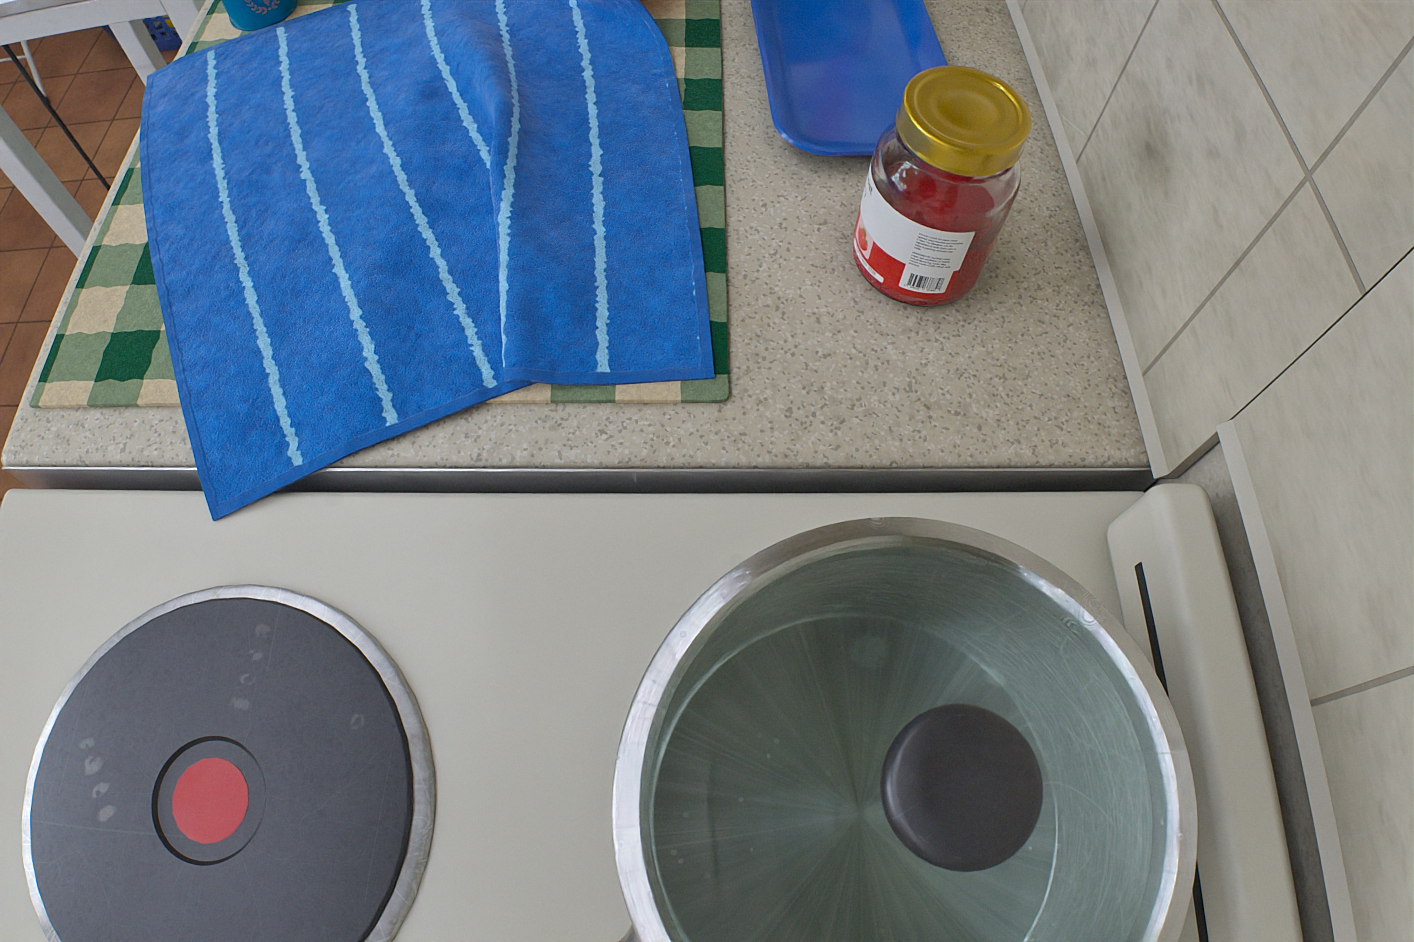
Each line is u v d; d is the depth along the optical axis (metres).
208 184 0.457
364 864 0.307
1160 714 0.244
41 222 1.618
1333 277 0.272
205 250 0.435
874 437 0.400
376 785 0.321
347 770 0.323
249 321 0.414
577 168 0.465
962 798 0.191
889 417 0.405
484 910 0.308
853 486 0.408
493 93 0.460
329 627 0.349
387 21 0.526
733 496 0.392
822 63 0.512
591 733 0.341
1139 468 0.397
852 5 0.542
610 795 0.331
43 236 1.600
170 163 0.465
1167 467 0.389
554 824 0.325
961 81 0.364
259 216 0.446
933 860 0.187
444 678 0.349
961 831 0.187
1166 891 0.221
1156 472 0.393
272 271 0.429
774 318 0.429
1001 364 0.421
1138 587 0.350
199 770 0.320
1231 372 0.336
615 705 0.347
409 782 0.322
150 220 0.445
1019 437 0.402
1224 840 0.278
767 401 0.407
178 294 0.421
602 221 0.447
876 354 0.421
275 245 0.437
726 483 0.403
